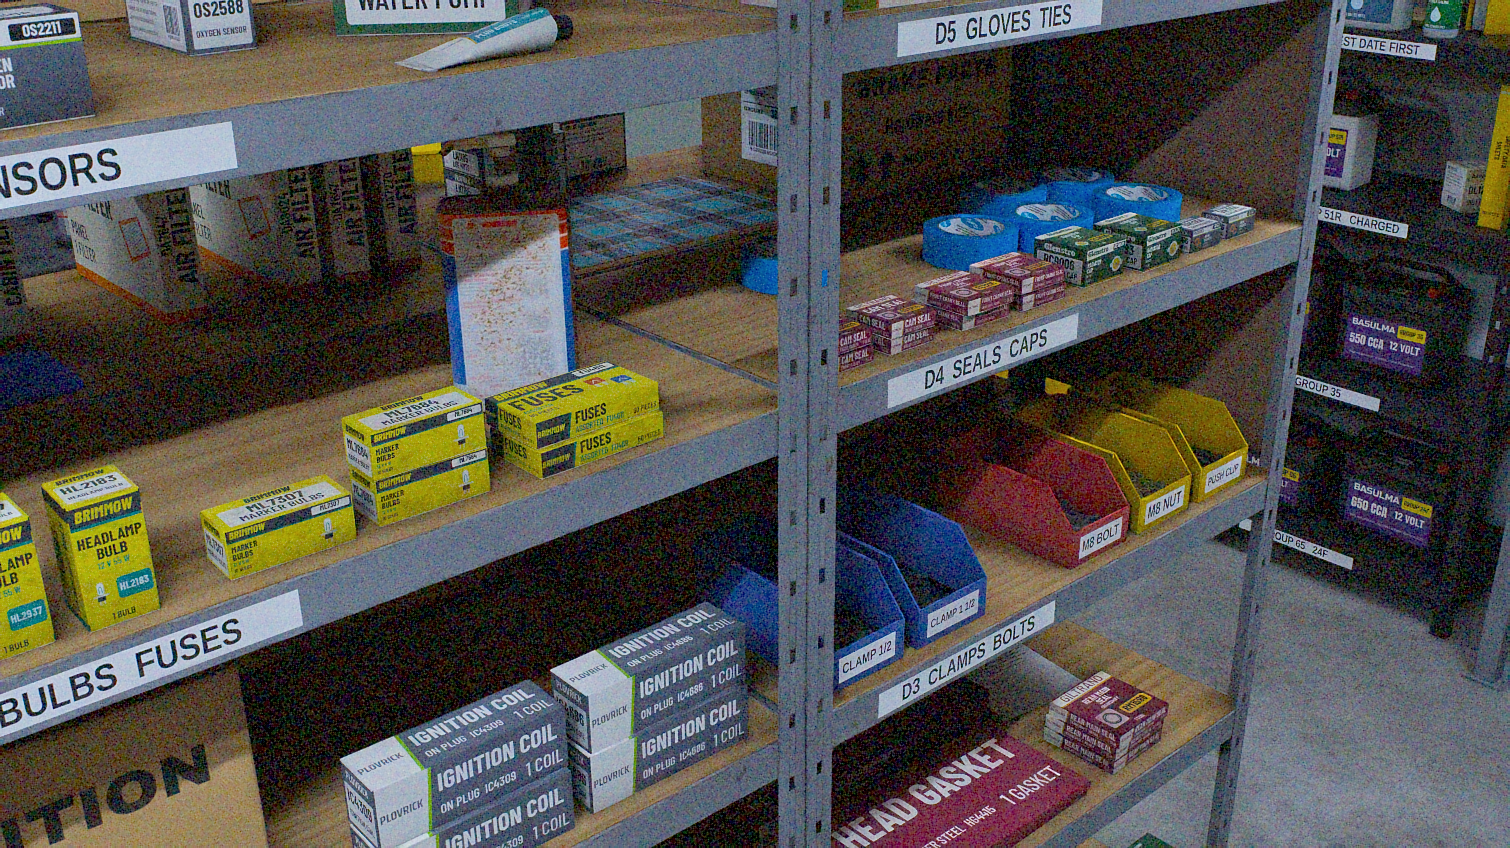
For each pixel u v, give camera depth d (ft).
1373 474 11.368
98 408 4.514
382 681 5.261
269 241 5.448
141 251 5.211
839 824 6.319
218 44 3.741
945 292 5.109
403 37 3.958
